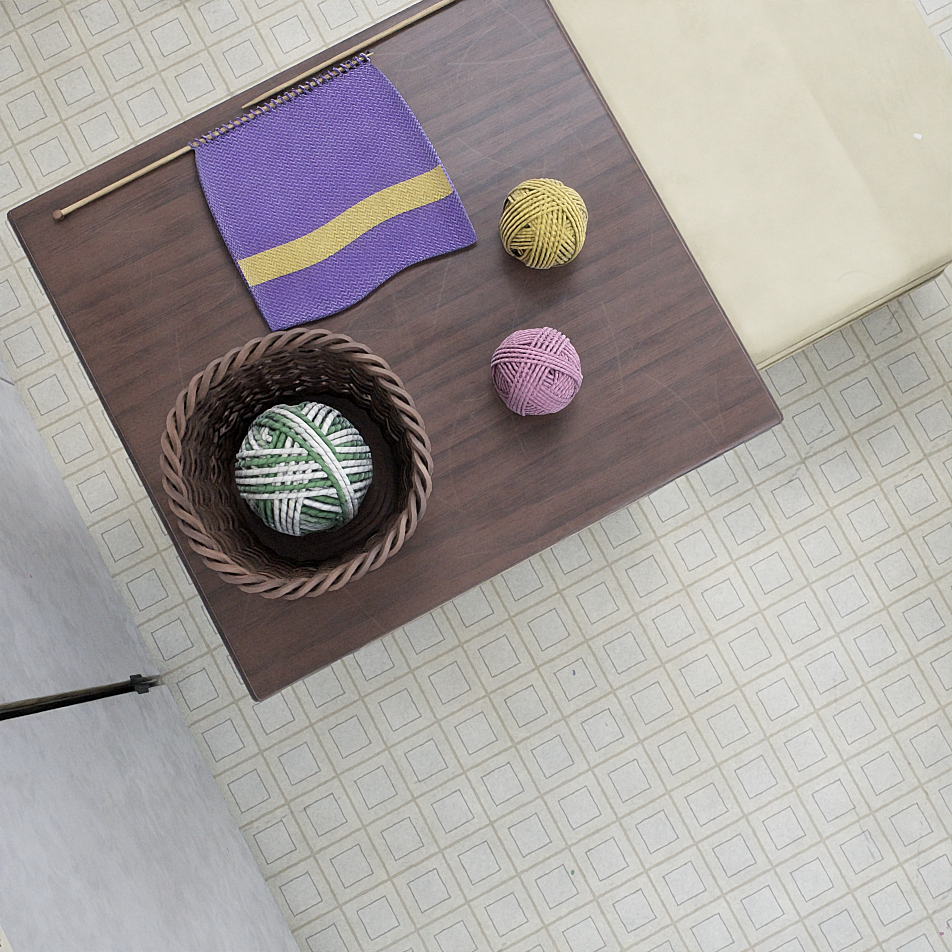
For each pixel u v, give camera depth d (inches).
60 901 40.34
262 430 37.68
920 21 55.76
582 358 41.57
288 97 42.19
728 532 68.60
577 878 66.76
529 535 40.99
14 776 41.83
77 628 56.31
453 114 42.39
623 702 67.68
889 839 66.99
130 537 68.52
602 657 67.92
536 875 66.77
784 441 69.10
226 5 71.53
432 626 68.07
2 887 37.06
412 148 41.73
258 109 42.15
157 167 42.19
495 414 41.38
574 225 39.56
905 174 54.51
